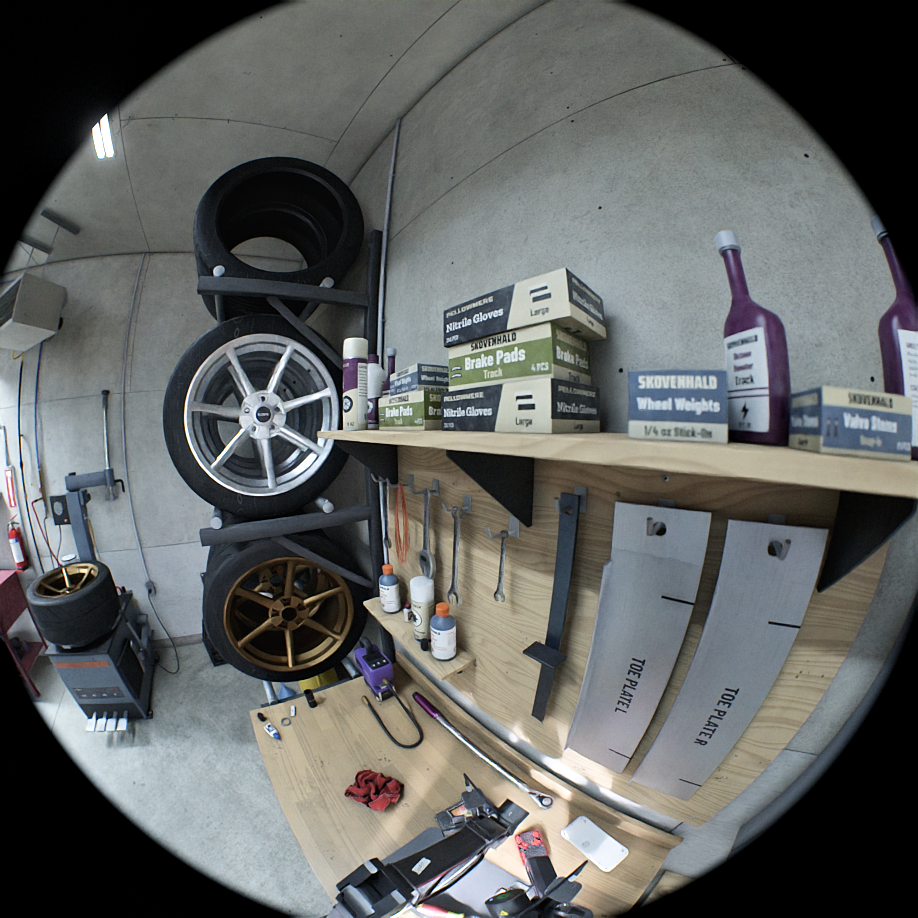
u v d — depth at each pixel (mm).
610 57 221
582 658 473
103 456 1311
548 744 524
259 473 1142
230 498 819
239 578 854
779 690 188
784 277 201
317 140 920
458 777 561
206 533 712
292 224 1222
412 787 521
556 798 455
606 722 388
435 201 736
